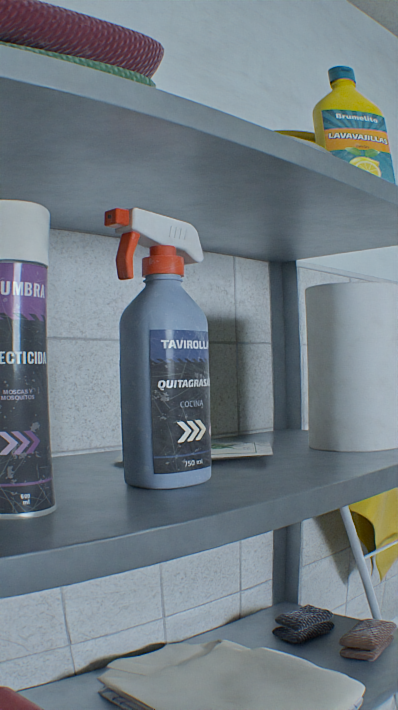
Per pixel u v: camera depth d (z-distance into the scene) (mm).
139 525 352
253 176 496
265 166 468
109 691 579
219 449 609
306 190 538
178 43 827
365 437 640
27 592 283
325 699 504
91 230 689
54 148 409
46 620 621
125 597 704
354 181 523
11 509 359
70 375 675
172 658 658
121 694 545
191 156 442
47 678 607
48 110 338
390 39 1407
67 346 675
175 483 464
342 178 508
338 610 1040
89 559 312
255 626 807
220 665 628
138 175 487
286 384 932
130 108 347
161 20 803
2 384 363
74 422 675
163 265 486
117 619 692
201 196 559
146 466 462
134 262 746
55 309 665
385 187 565
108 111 347
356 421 643
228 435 847
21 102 321
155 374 463
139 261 751
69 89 314
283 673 580
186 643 707
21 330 371
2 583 273
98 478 515
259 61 967
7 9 317
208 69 871
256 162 458
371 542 971
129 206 588
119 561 326
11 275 368
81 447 679
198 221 661
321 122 658
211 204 589
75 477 519
